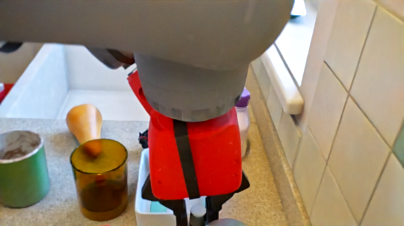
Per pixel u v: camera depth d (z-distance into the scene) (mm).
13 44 258
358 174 402
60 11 203
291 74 658
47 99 1133
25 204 587
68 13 204
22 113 947
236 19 234
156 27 218
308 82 576
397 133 336
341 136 444
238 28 239
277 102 713
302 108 591
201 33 230
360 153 399
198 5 217
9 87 2191
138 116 1276
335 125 461
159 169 392
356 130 409
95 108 736
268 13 246
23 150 620
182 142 355
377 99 369
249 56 267
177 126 359
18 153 620
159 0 208
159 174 394
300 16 921
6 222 566
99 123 731
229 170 405
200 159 387
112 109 1299
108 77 1363
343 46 445
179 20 219
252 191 665
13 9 200
